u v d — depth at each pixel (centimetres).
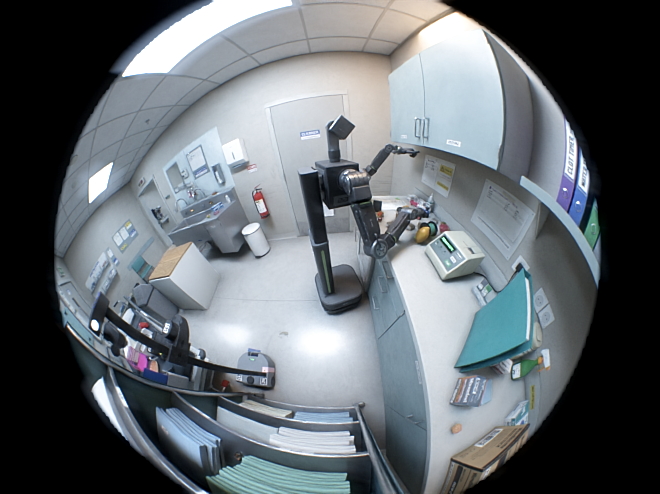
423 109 40.7
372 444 16.3
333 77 82.5
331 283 116.7
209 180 160.2
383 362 81.5
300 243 231.2
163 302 117.1
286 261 203.8
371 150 147.6
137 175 96.6
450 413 15.2
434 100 30.2
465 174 55.1
